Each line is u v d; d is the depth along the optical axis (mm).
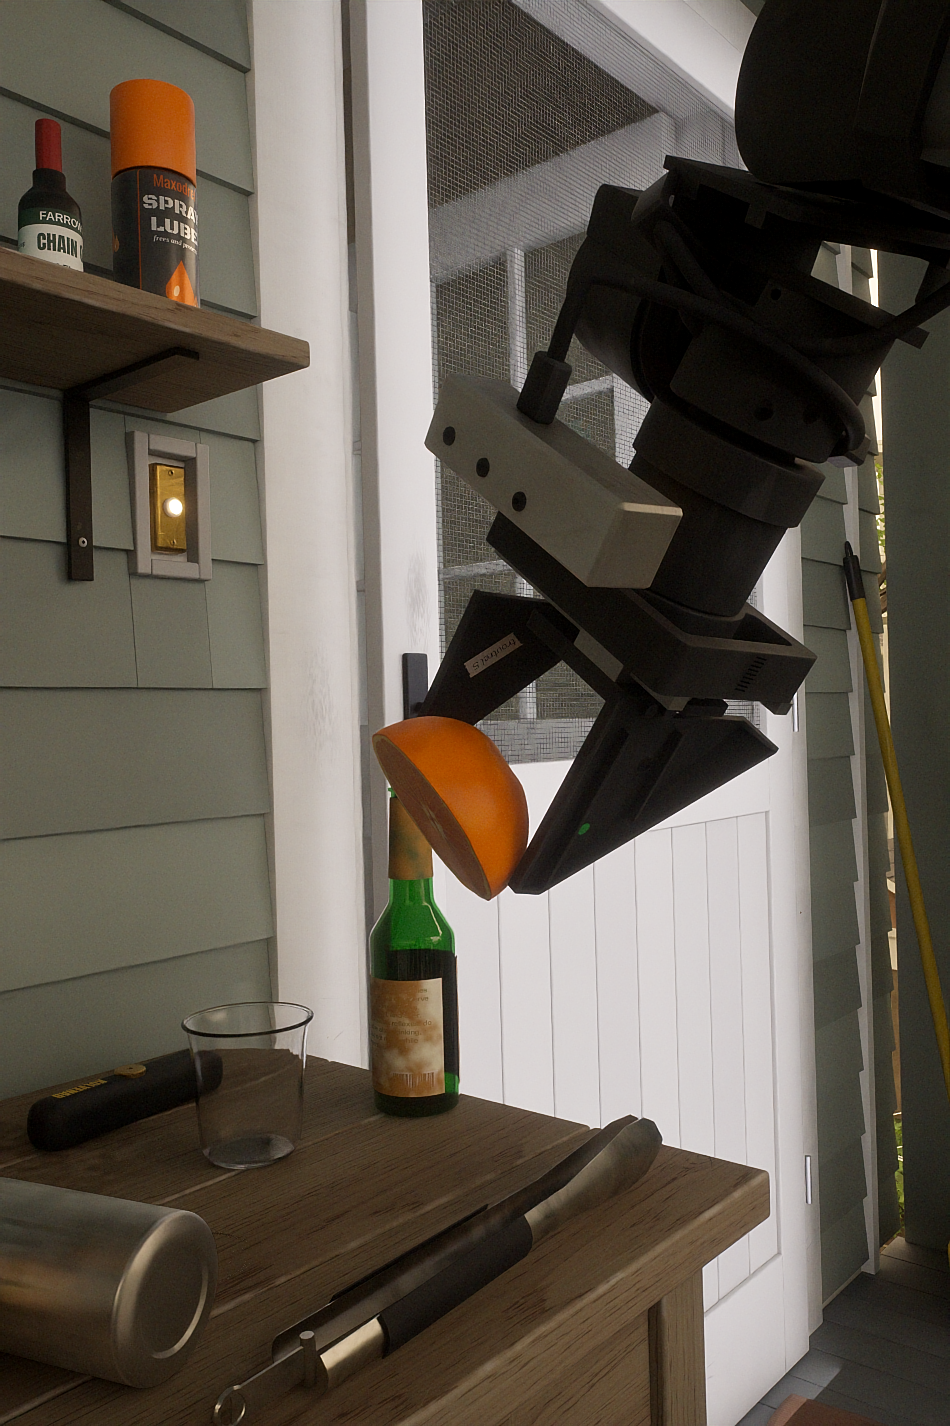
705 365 348
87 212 934
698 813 1591
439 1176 676
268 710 1060
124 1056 942
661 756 385
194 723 1006
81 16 939
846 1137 2027
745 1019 1695
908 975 2194
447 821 383
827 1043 1989
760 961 1736
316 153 1116
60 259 786
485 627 413
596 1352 602
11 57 886
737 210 367
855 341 320
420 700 1156
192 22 1015
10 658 873
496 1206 582
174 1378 473
